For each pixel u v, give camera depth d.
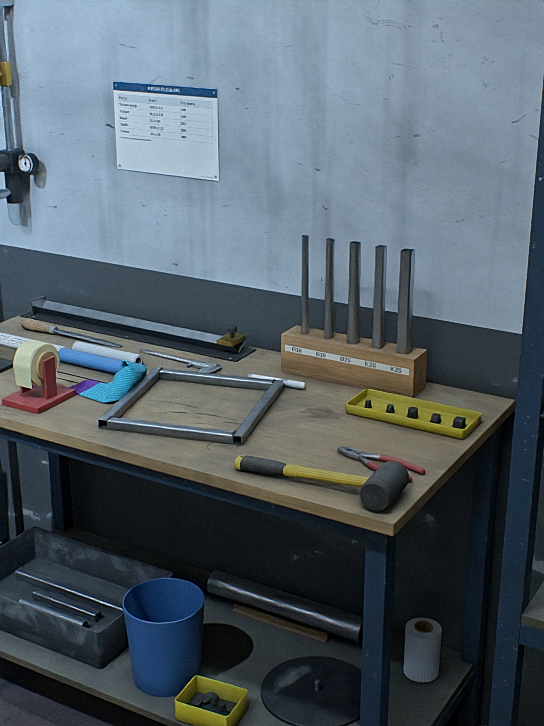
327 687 2.443
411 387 2.332
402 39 2.241
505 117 2.183
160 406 2.308
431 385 2.414
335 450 2.107
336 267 2.485
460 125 2.235
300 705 2.387
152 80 2.582
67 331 2.712
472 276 2.324
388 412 2.263
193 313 2.734
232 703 2.389
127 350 2.623
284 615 2.665
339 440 2.149
